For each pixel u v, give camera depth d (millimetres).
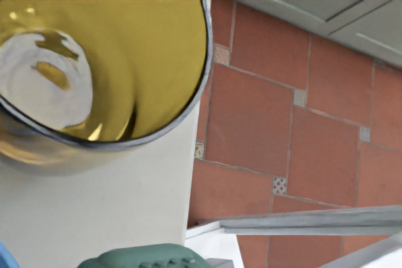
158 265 104
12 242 185
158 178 218
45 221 192
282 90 1432
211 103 1304
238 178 1325
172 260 107
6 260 91
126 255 104
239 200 1320
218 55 1331
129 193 210
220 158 1302
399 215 657
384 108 1650
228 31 1355
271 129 1398
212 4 1336
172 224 219
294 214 882
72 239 196
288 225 897
